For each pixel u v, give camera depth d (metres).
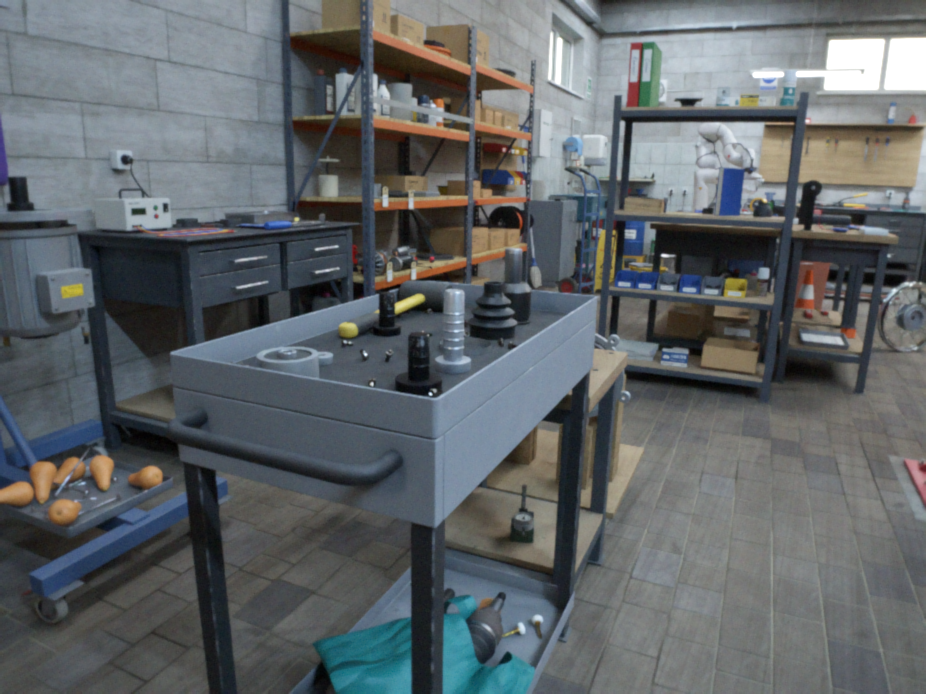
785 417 3.073
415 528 0.711
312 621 1.584
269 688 1.369
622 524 2.076
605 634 1.562
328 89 3.292
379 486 0.715
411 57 3.686
